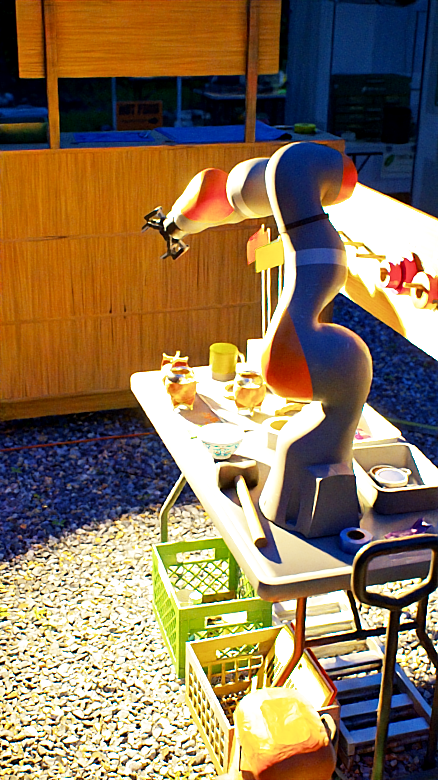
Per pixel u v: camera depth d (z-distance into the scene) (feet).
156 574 10.314
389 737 8.672
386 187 27.518
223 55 13.137
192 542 10.462
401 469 8.094
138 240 13.663
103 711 9.260
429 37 18.647
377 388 16.461
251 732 6.804
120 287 13.845
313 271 7.130
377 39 25.899
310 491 7.283
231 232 13.999
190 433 8.936
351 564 7.021
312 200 7.150
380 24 25.762
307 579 6.853
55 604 10.797
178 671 9.609
